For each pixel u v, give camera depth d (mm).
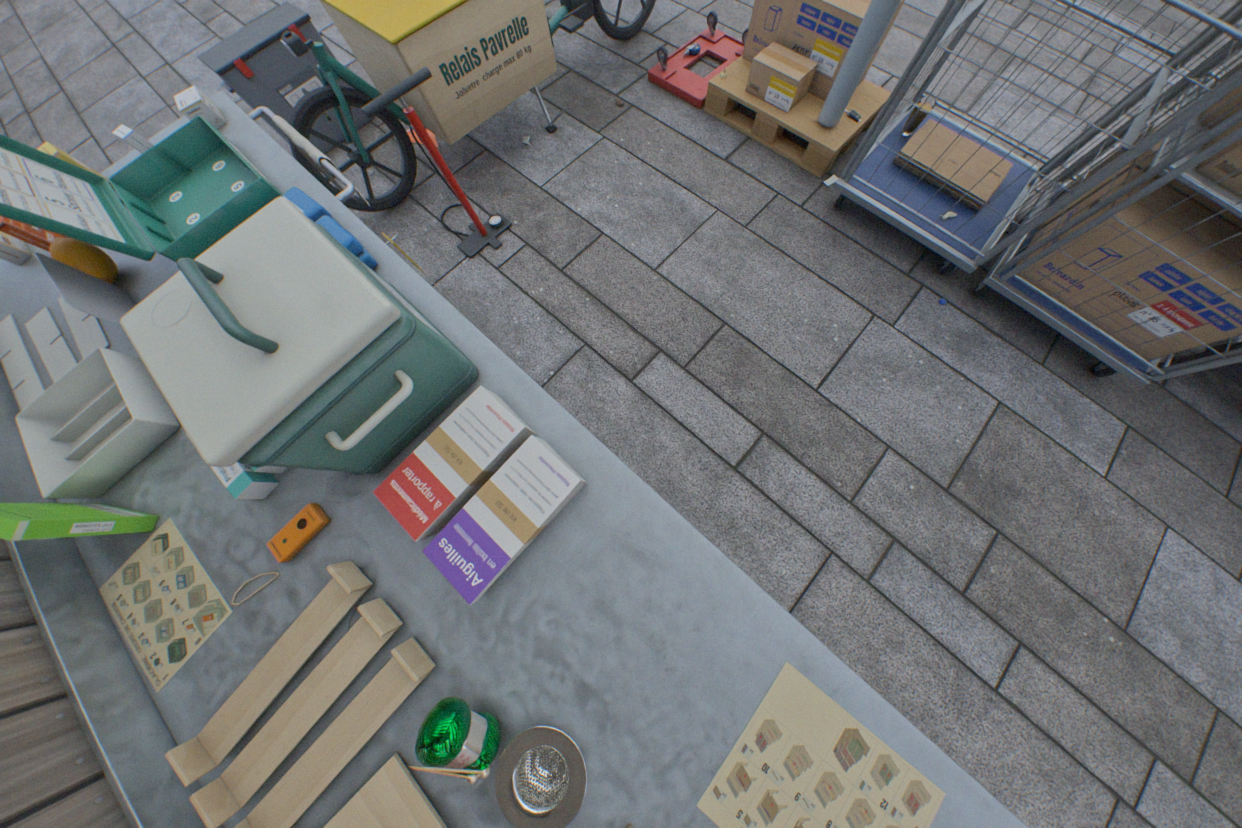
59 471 474
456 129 1372
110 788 346
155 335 333
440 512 425
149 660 432
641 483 490
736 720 410
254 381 316
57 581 430
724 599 447
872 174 1434
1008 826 374
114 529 438
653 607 446
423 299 581
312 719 401
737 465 1269
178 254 562
